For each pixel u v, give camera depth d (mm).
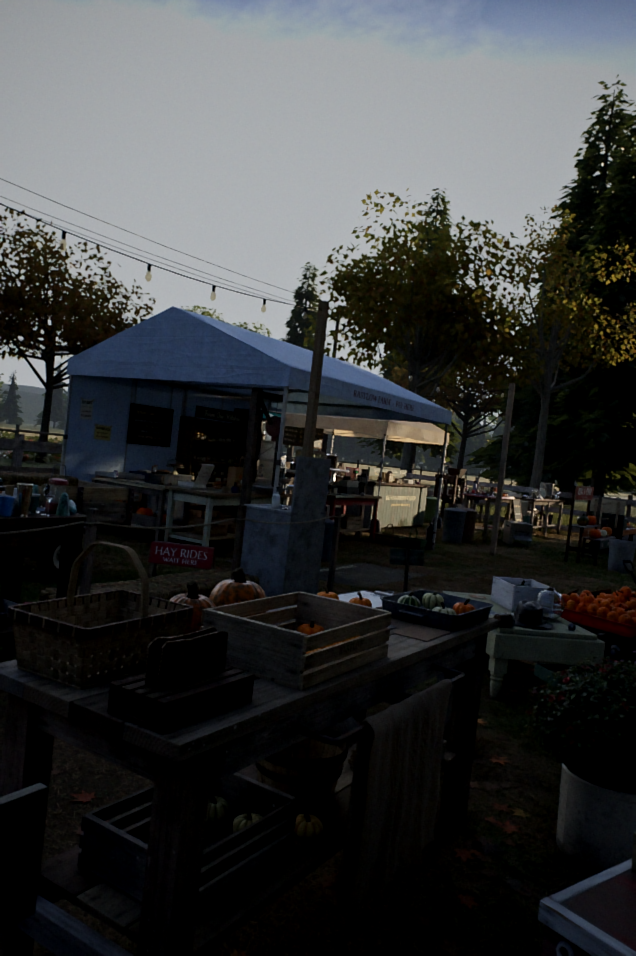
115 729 1460
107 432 10794
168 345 9133
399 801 2002
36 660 1661
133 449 11256
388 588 7904
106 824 1774
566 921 1548
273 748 1689
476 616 2719
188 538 9027
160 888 1449
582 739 2518
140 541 9477
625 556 11766
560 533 19004
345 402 13144
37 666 1661
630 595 6204
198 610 2041
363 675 1963
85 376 10358
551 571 10903
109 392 10747
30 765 1696
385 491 14821
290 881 1857
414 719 2039
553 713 2639
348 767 2566
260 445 12790
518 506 16316
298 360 9612
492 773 3391
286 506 6414
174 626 1840
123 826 1916
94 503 7042
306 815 2065
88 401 10447
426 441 15564
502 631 4480
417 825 2100
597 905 1605
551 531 19366
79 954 1593
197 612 2038
